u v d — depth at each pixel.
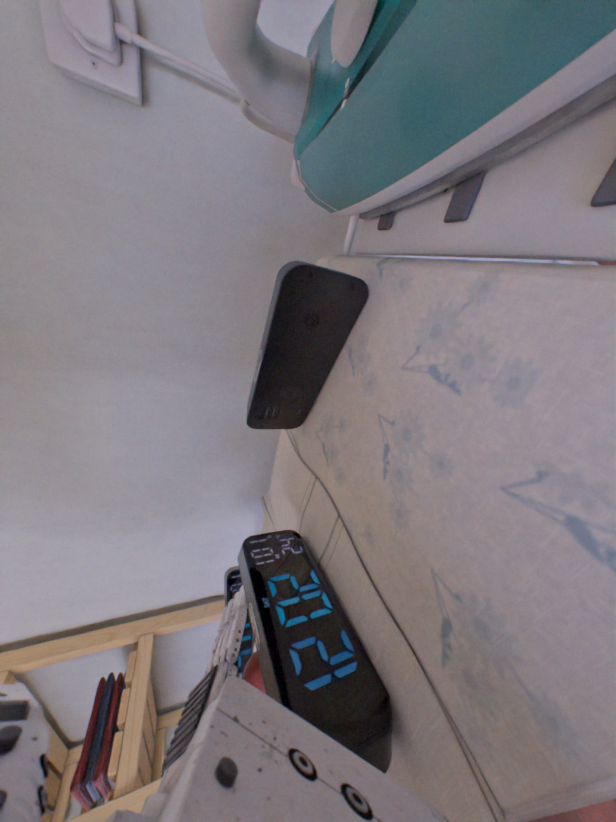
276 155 0.413
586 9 0.081
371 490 0.205
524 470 0.109
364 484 0.214
